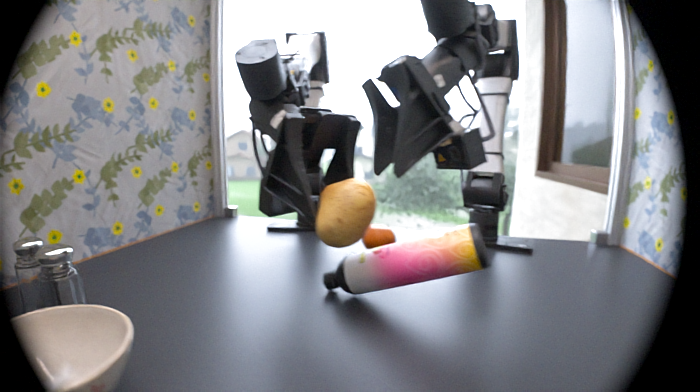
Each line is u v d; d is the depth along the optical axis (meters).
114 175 0.546
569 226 1.087
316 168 0.425
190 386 0.235
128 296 0.379
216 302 0.378
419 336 0.315
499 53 0.588
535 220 1.441
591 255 0.547
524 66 1.650
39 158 0.408
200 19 0.739
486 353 0.283
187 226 0.741
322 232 0.324
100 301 0.359
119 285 0.408
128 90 0.561
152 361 0.261
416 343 0.303
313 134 0.376
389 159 0.390
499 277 0.462
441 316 0.353
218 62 0.786
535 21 1.447
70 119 0.453
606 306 0.354
